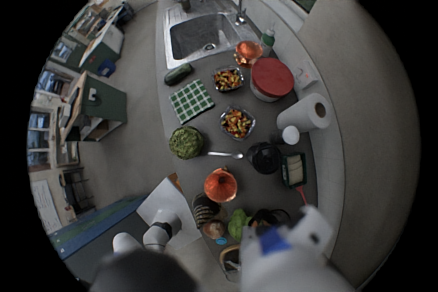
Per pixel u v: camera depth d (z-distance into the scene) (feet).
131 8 3.685
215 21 1.812
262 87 1.248
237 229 1.208
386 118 0.283
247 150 1.589
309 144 1.549
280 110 1.561
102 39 2.397
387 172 0.306
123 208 2.930
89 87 2.229
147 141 4.684
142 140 4.695
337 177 1.059
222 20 1.764
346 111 0.757
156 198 1.923
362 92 0.477
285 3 0.831
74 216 2.622
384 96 0.243
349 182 0.852
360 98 0.525
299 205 1.569
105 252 1.002
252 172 1.591
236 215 1.411
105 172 4.863
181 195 1.900
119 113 4.169
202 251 2.472
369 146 0.538
